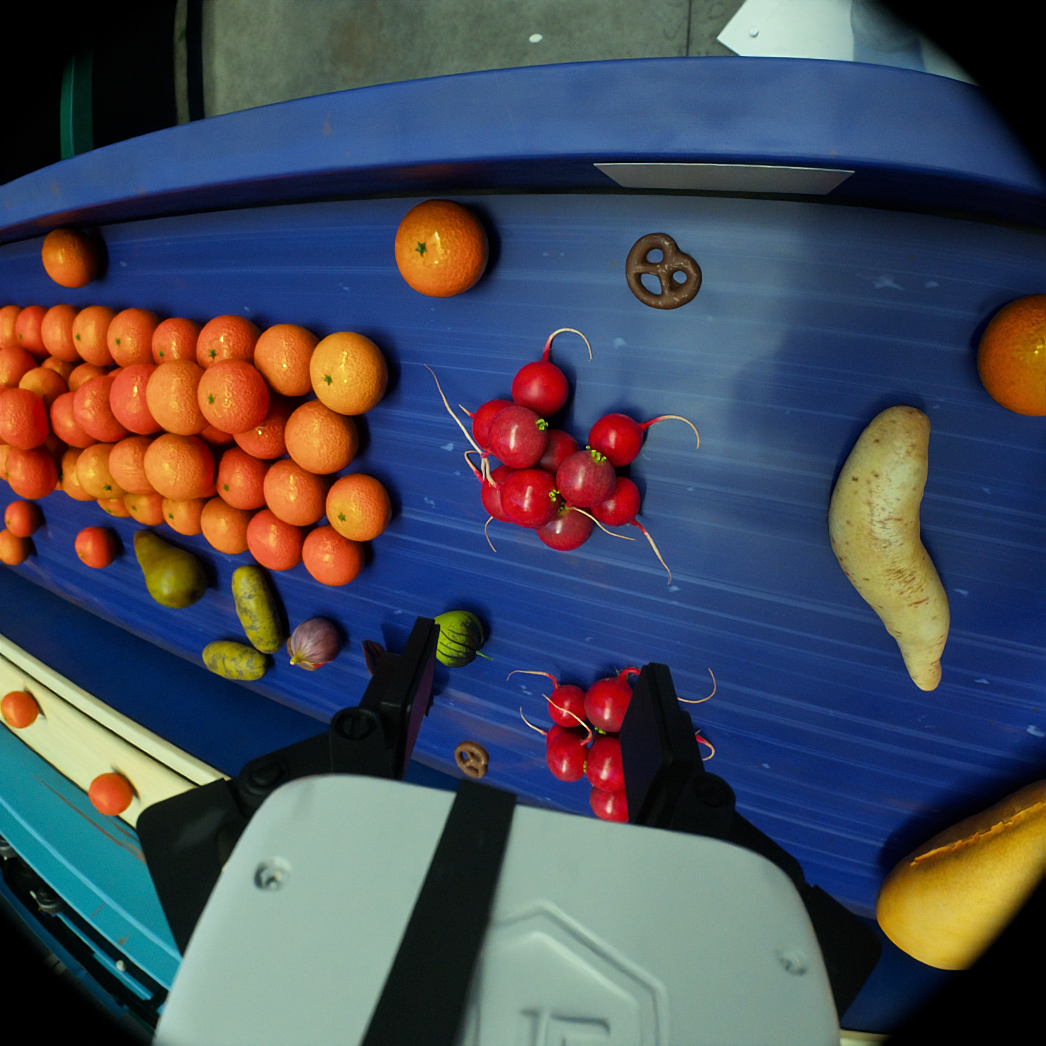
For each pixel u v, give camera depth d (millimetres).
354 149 237
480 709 506
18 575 877
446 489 425
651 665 164
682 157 191
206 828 103
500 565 433
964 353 259
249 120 251
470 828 90
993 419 264
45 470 493
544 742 490
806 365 294
